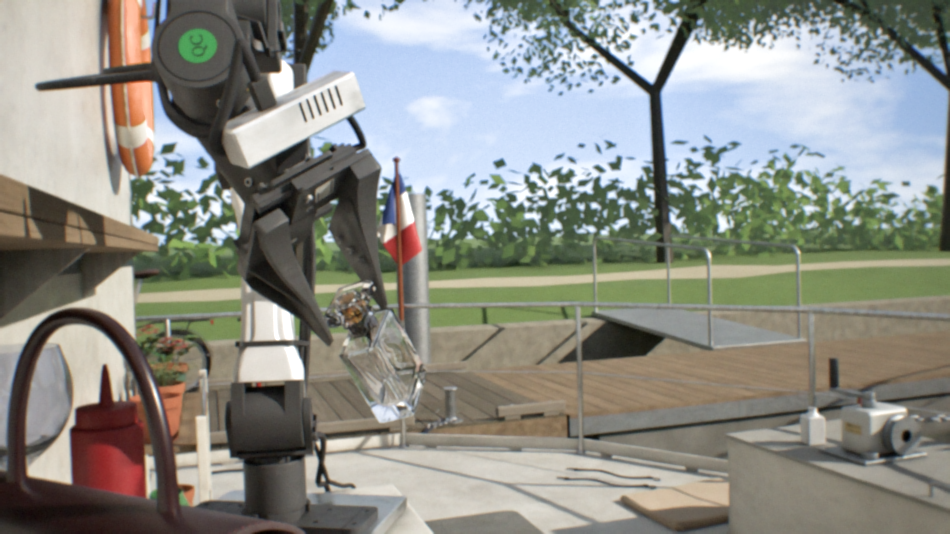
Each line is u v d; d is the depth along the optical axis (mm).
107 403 637
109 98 2376
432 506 3302
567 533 2941
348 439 4234
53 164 1458
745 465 2764
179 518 379
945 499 2038
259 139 487
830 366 2622
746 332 8551
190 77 502
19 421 443
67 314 415
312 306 579
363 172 557
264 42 579
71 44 1697
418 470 3852
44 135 1382
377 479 3718
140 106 2218
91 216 810
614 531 2945
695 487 3359
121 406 636
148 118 2619
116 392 2292
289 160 547
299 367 806
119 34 2156
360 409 5387
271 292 606
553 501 3319
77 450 618
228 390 6285
